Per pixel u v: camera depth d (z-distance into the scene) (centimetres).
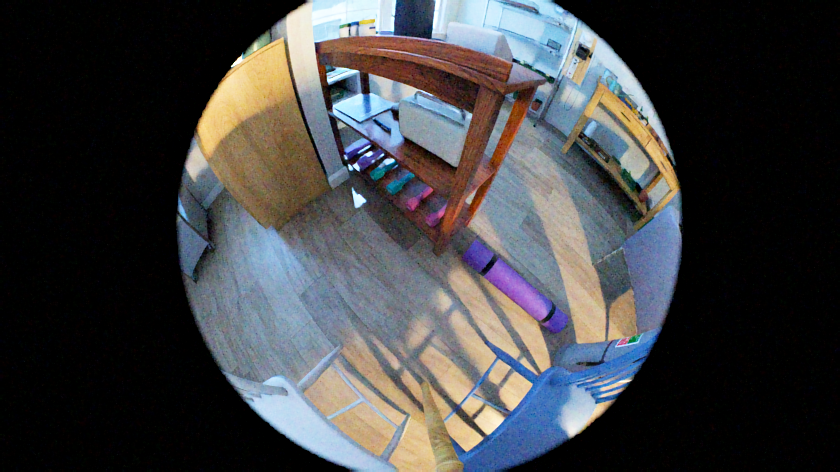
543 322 69.1
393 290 78.9
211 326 45.0
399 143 62.0
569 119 154.8
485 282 84.1
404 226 94.0
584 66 78.9
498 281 76.1
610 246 101.7
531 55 130.8
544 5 60.6
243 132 39.7
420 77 31.8
